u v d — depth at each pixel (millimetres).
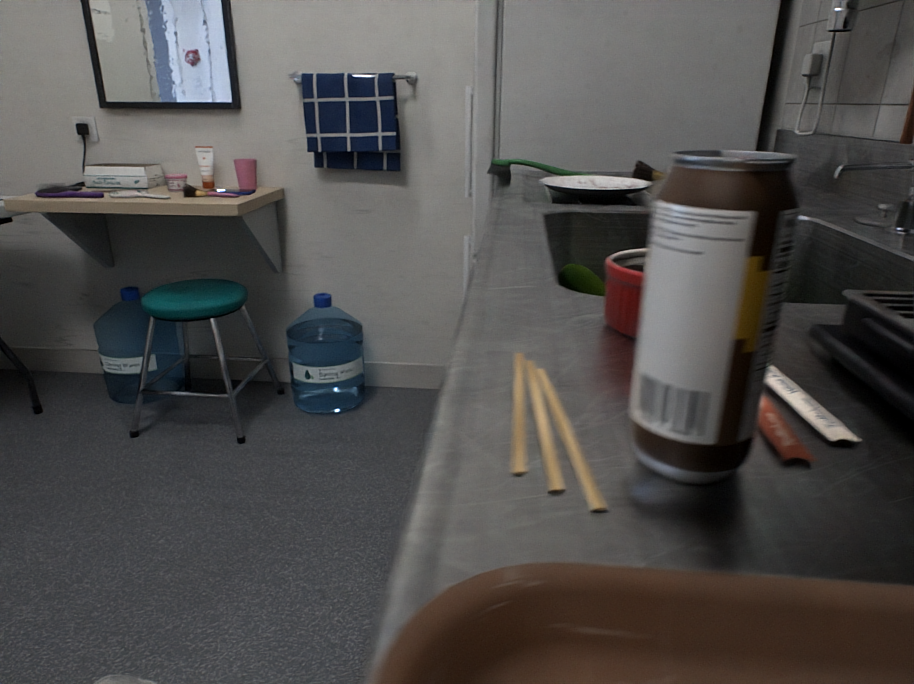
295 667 1251
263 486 1836
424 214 2238
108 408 2292
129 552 1565
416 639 164
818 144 1197
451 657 168
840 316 482
